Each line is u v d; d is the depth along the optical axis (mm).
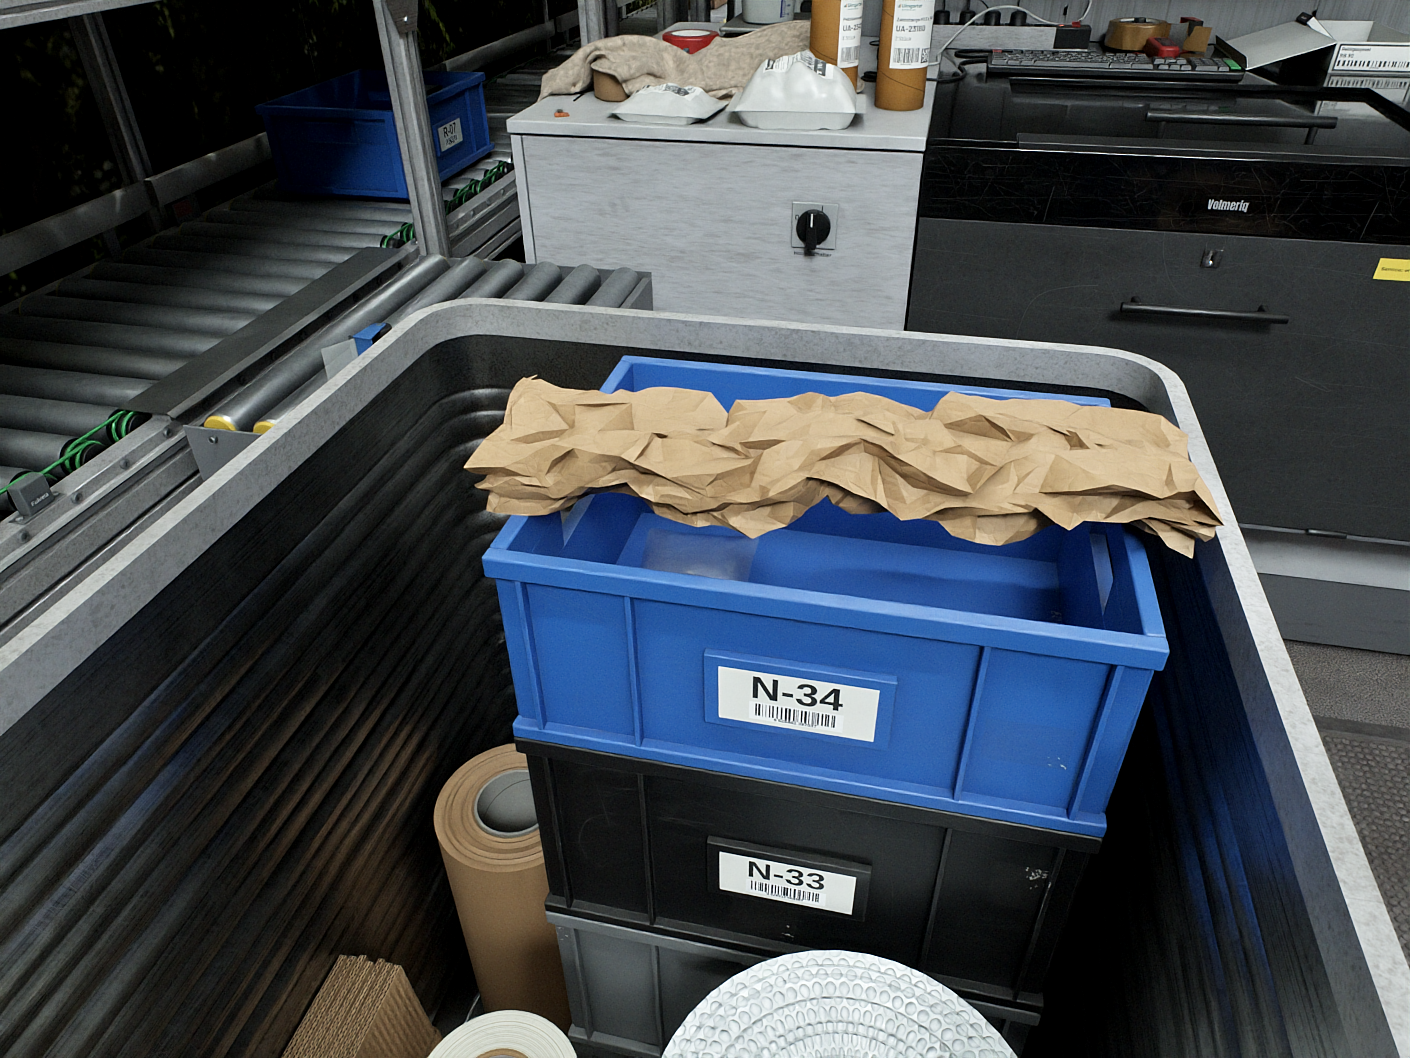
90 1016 577
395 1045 831
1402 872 1530
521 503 626
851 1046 644
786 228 1536
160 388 1231
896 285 1547
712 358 859
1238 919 476
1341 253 1375
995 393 764
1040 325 1531
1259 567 1878
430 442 903
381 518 831
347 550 785
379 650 854
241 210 1908
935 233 1488
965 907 690
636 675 624
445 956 1081
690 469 593
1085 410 633
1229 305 1449
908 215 1482
